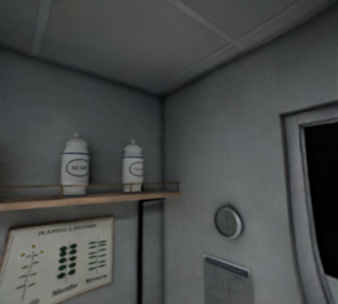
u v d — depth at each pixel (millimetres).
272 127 791
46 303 848
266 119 812
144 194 915
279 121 773
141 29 755
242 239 849
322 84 680
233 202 893
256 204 816
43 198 757
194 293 1019
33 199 719
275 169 771
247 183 851
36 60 923
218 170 965
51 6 665
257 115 841
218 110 993
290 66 759
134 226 1126
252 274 806
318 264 699
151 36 793
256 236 806
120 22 720
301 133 759
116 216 1070
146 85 1197
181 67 1012
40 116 907
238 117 907
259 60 854
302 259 716
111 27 743
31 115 886
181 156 1167
